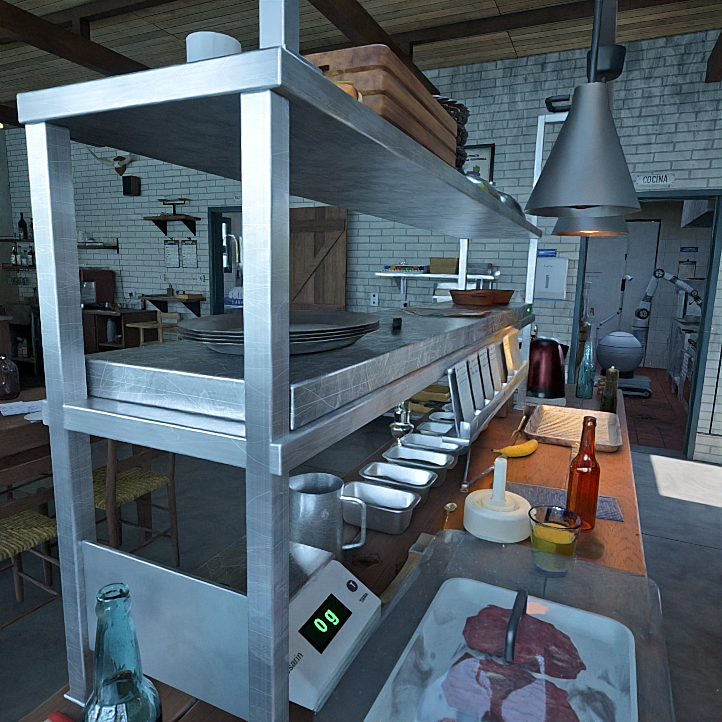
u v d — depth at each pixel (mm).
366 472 1247
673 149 3965
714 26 3714
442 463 1361
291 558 808
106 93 481
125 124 528
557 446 1650
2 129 7063
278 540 484
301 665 634
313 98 450
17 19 3264
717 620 2230
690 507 3326
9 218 7252
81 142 6154
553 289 4337
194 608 542
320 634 683
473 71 4481
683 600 2363
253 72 414
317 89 454
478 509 1067
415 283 4966
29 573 2446
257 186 427
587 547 1037
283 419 472
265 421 458
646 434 4855
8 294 7333
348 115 510
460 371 954
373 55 677
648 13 3556
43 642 2004
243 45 4225
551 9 3482
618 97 4063
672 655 2016
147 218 5919
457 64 4501
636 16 3602
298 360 613
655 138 4003
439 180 805
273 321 444
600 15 849
